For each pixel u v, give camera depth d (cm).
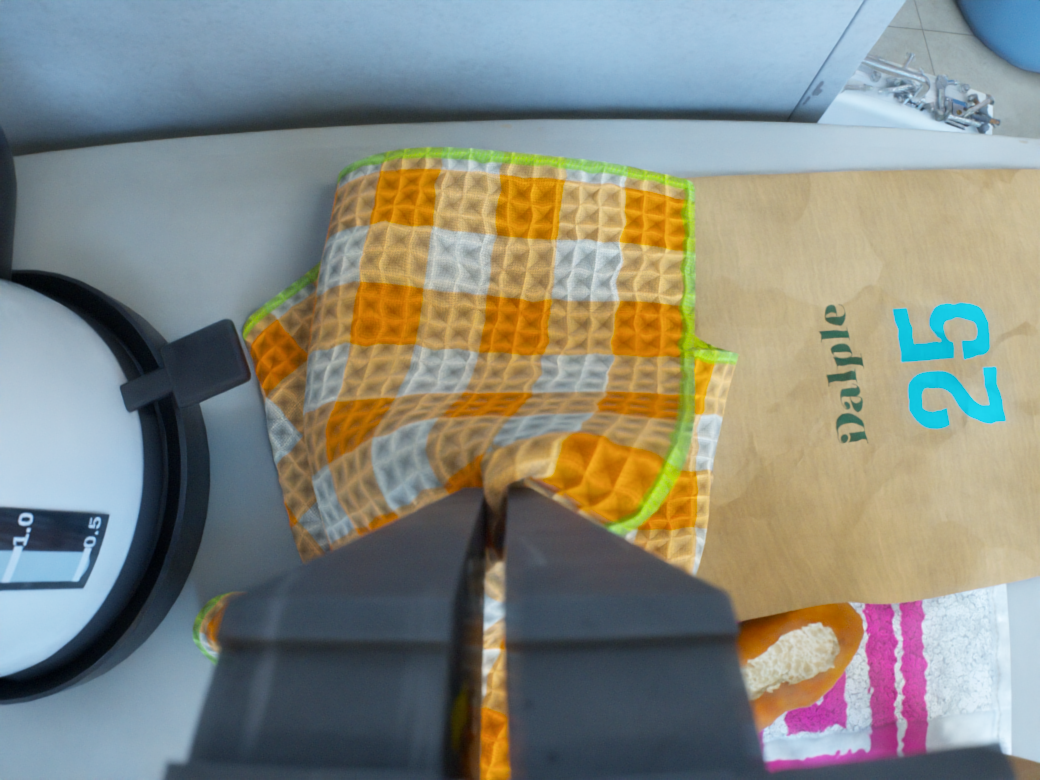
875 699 24.9
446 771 6.5
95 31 23.2
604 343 21.4
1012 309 27.9
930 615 25.5
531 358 21.6
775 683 22.3
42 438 18.5
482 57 26.9
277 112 29.9
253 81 27.5
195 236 28.5
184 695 25.1
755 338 27.3
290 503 25.4
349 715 6.3
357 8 23.6
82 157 29.2
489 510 14.8
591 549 9.4
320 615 6.9
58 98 27.0
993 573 25.7
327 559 8.8
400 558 8.9
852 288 27.8
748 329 27.4
